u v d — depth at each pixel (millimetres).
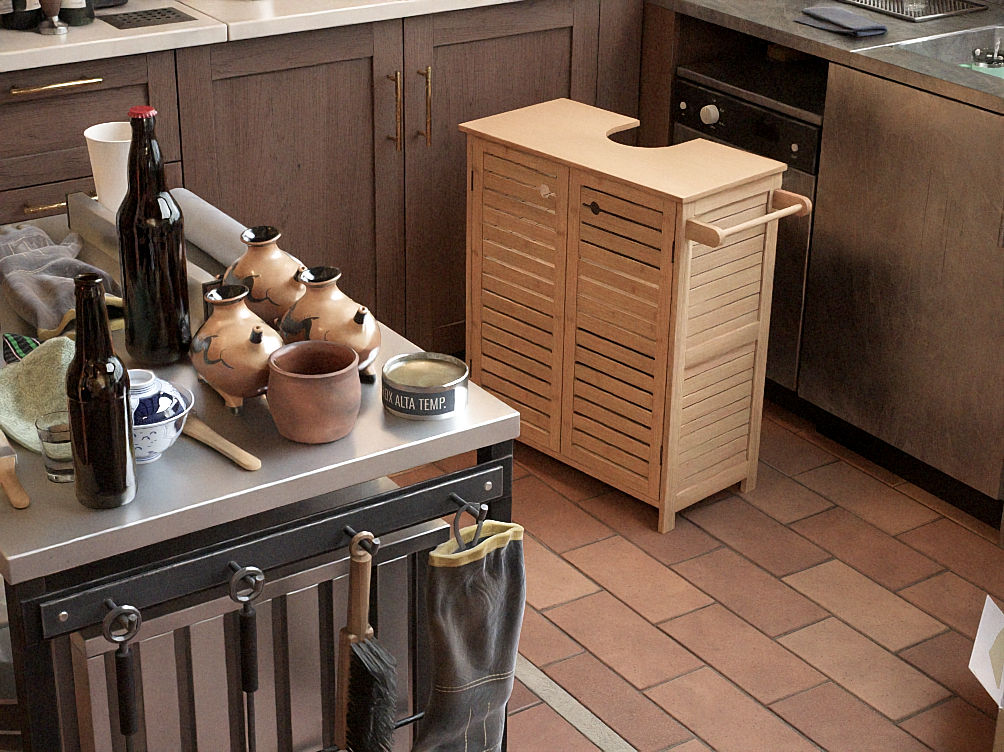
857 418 3702
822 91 3772
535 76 3887
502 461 1937
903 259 3491
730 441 3691
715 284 3372
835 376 3730
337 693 1910
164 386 1795
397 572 1995
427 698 2117
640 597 3288
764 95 3738
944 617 3244
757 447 3638
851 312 3646
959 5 3829
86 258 2323
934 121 3345
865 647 3151
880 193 3503
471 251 3693
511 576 1935
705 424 3494
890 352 3578
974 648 2854
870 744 2893
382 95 3673
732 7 3808
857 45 3524
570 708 2969
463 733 1982
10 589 1663
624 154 3423
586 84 3965
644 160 3391
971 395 3422
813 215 3694
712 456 3546
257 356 1867
